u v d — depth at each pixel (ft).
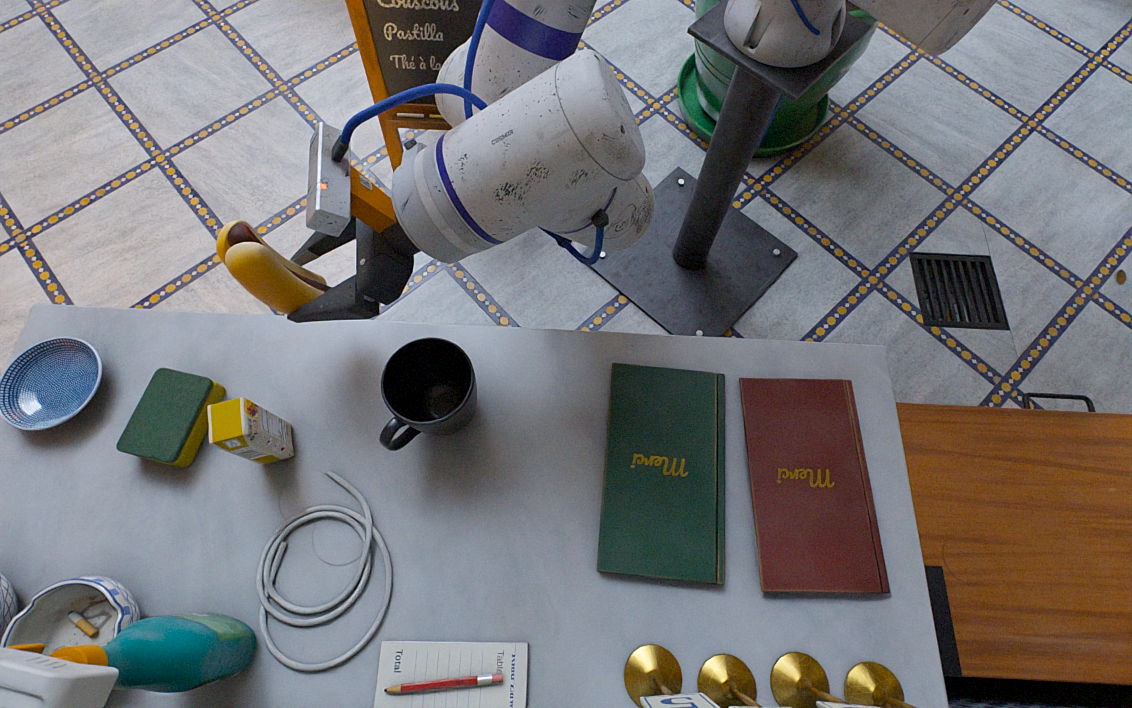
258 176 5.846
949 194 5.889
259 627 1.796
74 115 6.111
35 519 1.908
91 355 2.069
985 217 5.788
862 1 2.578
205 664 1.520
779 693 1.732
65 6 6.726
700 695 1.437
